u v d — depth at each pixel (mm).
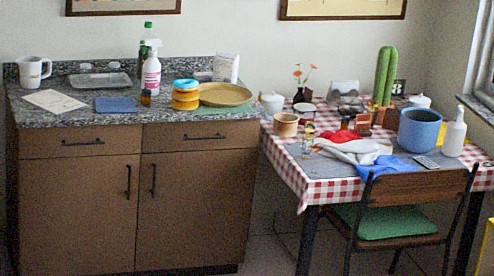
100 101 4263
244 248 4644
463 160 4351
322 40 4789
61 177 4230
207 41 4633
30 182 4201
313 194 4085
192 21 4568
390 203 4130
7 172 4567
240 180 4473
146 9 4461
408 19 4862
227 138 4361
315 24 4741
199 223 4517
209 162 4390
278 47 4743
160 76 4581
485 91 4690
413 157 4311
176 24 4554
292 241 5084
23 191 4211
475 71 4685
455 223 4310
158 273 4665
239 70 4743
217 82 4498
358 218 4126
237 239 4611
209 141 4343
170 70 4626
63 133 4142
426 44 4952
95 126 4167
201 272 4727
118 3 4413
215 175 4427
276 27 4694
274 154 4366
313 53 4807
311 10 4680
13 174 4351
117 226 4410
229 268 4760
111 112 4183
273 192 5099
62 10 4378
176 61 4613
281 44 4740
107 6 4405
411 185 4100
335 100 4760
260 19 4654
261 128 4499
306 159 4233
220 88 4494
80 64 4396
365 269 4901
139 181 4347
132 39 4529
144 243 4487
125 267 4517
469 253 4520
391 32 4869
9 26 4344
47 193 4245
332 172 4146
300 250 4278
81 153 4205
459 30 4708
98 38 4483
